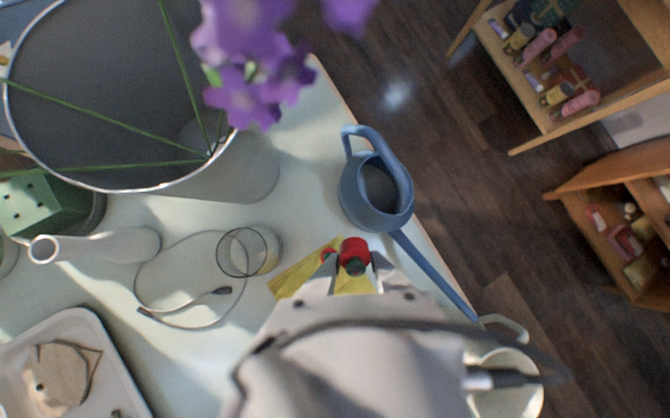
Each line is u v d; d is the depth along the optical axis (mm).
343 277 429
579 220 1172
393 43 1342
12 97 170
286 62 68
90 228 382
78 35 197
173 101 299
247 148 221
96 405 363
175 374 382
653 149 995
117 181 207
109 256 319
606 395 1217
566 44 1018
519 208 1297
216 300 402
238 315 403
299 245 429
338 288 425
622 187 1210
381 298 119
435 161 1279
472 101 1350
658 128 1067
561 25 1068
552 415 1175
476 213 1267
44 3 335
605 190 1210
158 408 374
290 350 70
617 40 1037
